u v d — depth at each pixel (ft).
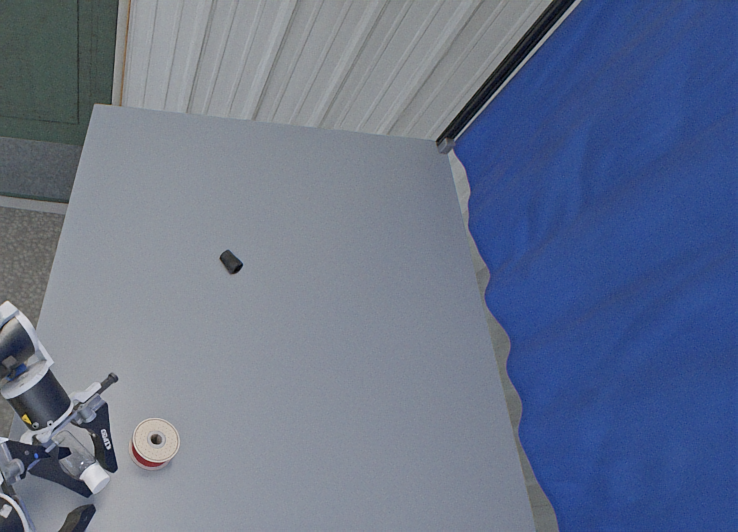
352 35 3.673
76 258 2.258
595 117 1.759
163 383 1.966
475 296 2.154
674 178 1.469
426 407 1.915
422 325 2.087
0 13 3.961
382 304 2.136
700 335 1.368
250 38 3.812
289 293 2.164
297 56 3.876
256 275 2.210
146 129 2.663
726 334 1.311
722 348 1.309
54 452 1.362
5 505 1.137
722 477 1.278
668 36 1.570
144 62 4.136
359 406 1.918
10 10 3.925
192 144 2.607
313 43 3.775
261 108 4.346
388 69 3.858
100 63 4.215
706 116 1.445
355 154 2.568
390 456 1.826
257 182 2.477
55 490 1.771
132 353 2.029
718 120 1.408
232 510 1.738
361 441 1.853
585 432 1.614
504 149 2.256
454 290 2.169
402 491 1.767
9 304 1.178
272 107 4.318
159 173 2.508
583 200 1.800
